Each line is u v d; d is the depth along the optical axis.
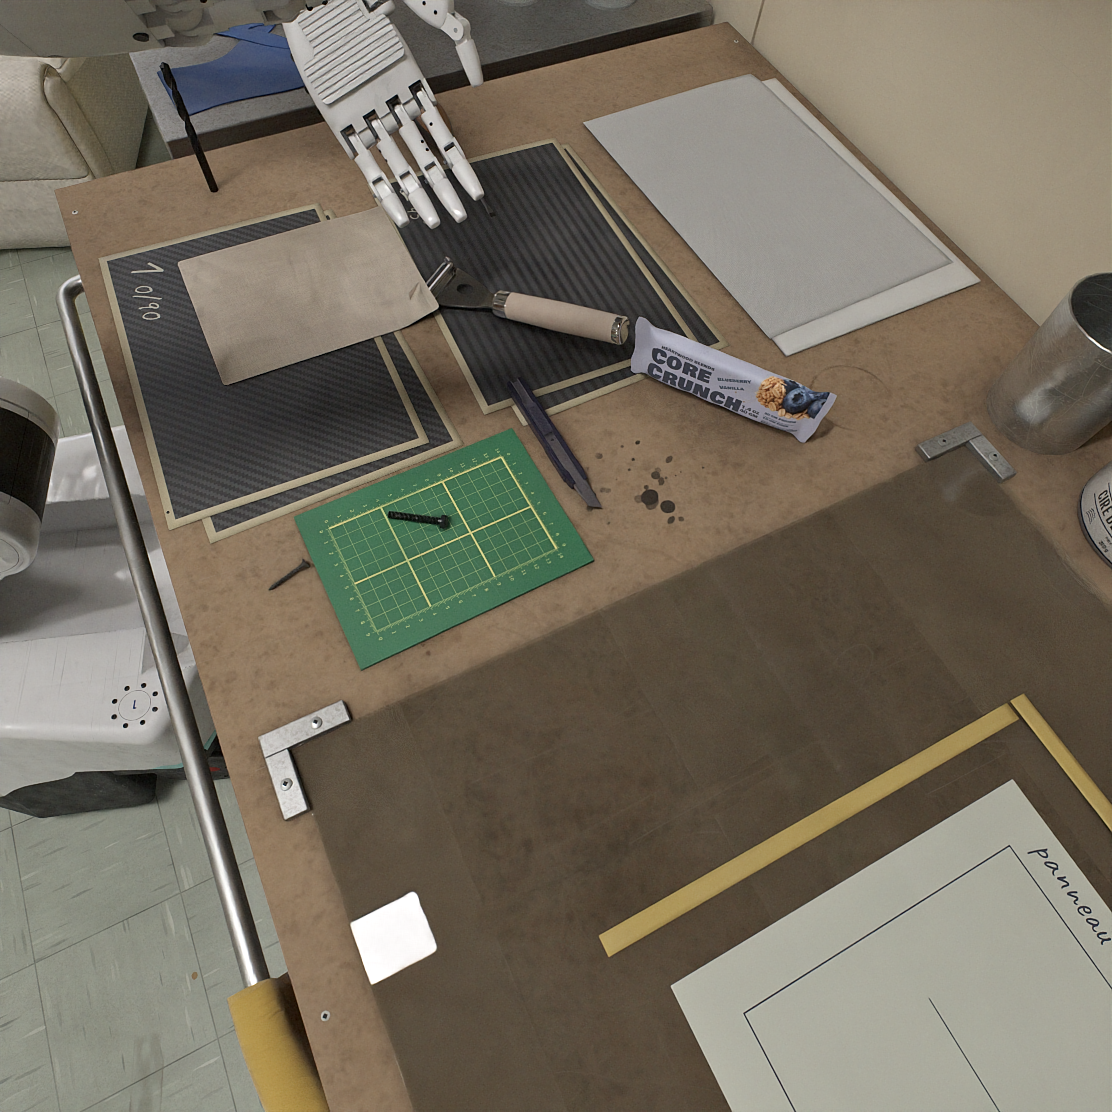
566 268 0.680
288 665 0.500
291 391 0.603
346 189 0.718
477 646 0.512
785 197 0.735
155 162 2.063
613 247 0.695
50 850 1.261
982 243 0.706
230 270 0.659
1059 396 0.559
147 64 0.794
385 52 0.533
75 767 1.080
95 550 1.189
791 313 0.663
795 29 0.808
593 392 0.617
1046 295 0.669
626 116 0.783
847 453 0.600
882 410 0.622
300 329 0.632
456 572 0.534
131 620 1.138
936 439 0.602
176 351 0.617
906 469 0.595
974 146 0.676
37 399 0.908
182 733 0.533
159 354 0.615
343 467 0.572
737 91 0.811
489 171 0.737
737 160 0.757
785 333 0.653
